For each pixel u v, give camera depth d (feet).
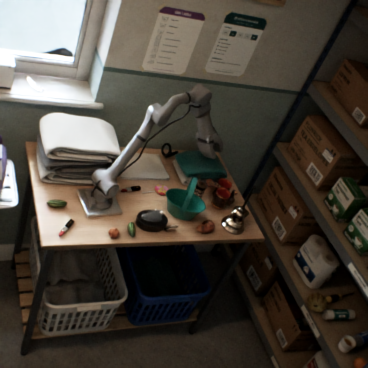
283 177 9.191
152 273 9.227
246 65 7.822
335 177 8.350
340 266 9.277
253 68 7.916
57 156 6.676
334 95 8.185
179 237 7.031
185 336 9.243
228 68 7.753
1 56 6.793
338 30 7.724
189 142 8.608
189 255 9.146
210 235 7.268
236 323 9.847
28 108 7.143
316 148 8.417
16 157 7.680
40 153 6.924
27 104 7.093
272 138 9.199
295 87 8.486
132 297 8.331
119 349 8.615
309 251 8.494
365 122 7.571
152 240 6.820
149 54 7.139
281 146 9.101
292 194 8.885
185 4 6.779
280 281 9.432
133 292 8.310
